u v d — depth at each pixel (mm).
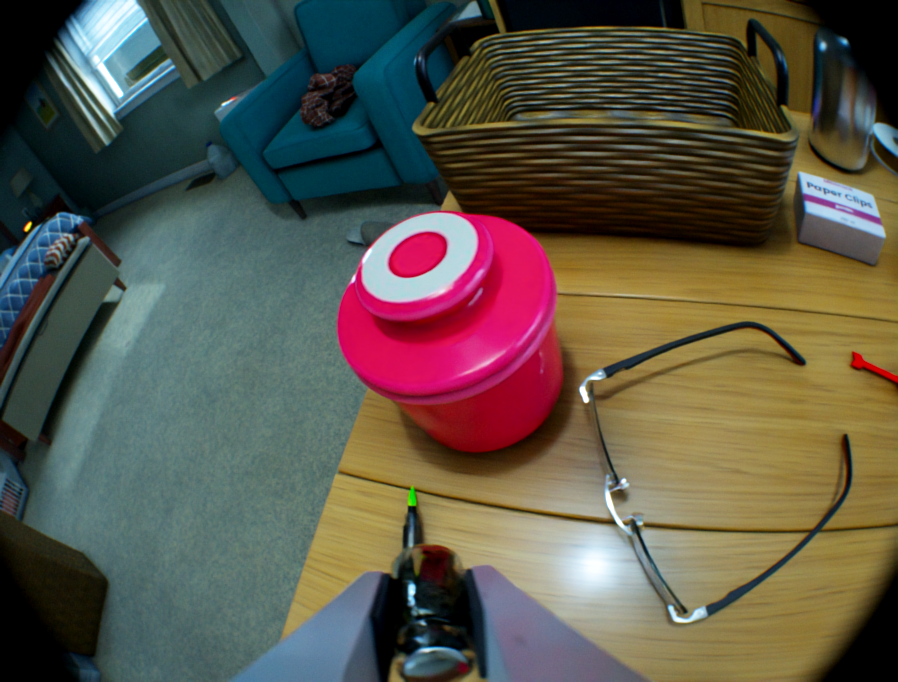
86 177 3142
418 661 83
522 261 196
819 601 138
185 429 1427
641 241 297
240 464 1264
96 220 3641
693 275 268
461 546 226
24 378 1598
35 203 2959
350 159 1457
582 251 308
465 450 243
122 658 964
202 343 1652
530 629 70
